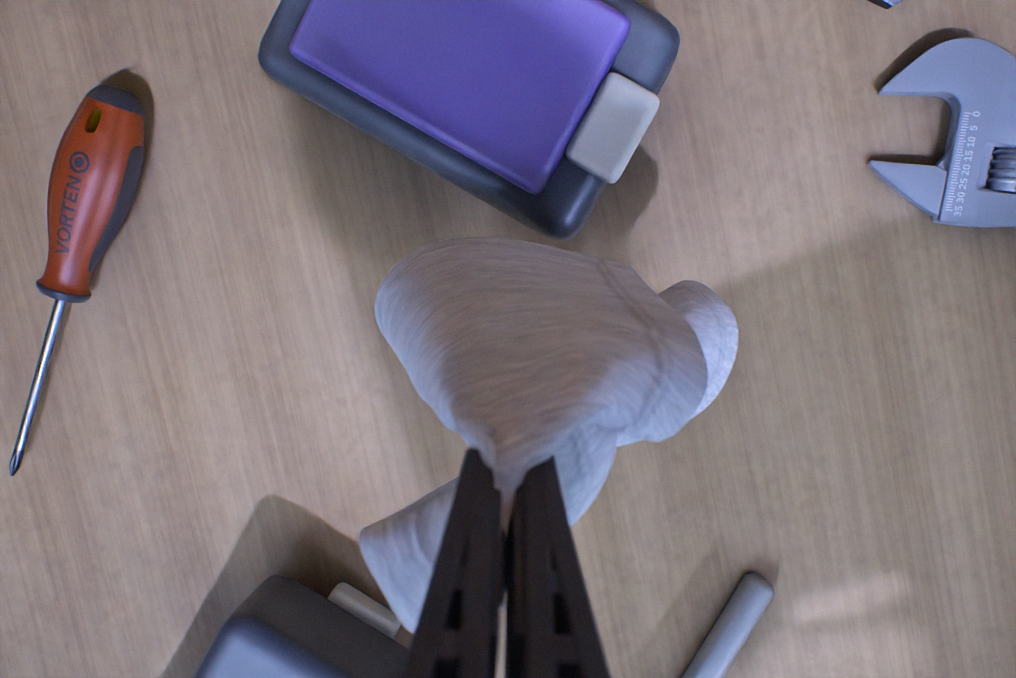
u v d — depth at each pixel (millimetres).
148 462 334
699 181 307
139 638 342
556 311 161
